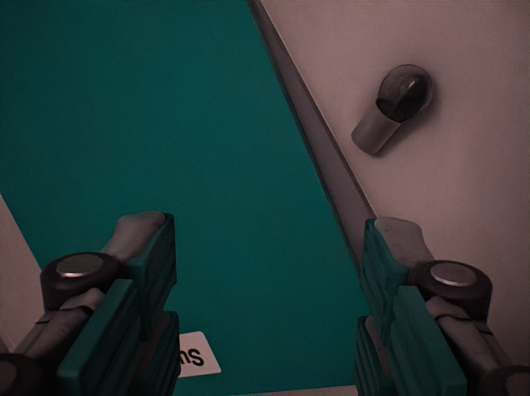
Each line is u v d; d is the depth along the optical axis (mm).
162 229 124
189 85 278
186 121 287
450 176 251
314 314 298
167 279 129
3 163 360
